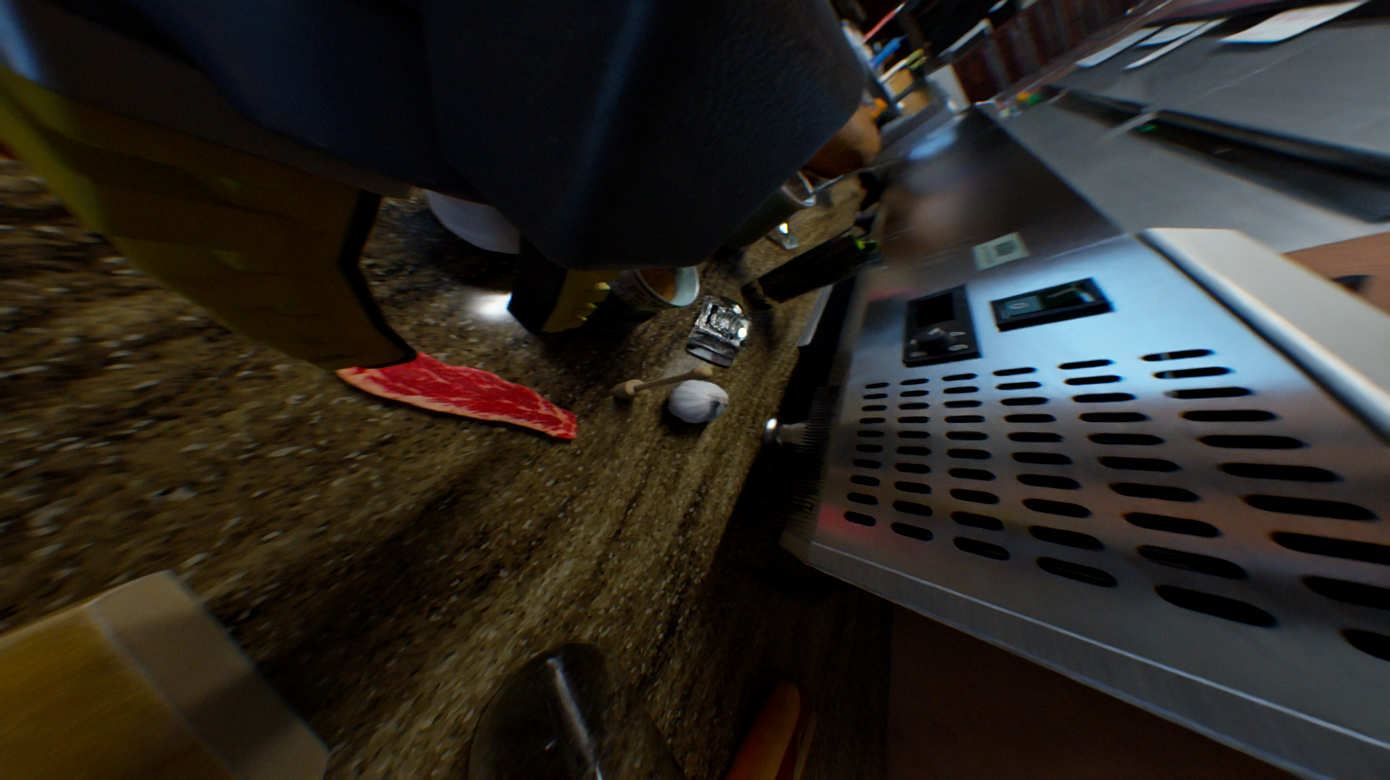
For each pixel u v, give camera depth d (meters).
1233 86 0.661
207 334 0.133
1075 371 0.138
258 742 0.103
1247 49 0.724
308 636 0.125
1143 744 0.220
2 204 0.115
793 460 0.338
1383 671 0.061
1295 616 0.070
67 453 0.108
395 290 0.176
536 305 0.096
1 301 0.109
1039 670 0.270
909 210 0.426
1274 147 0.480
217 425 0.127
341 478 0.143
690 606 0.221
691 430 0.269
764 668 0.240
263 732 0.105
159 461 0.117
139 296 0.126
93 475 0.109
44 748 0.080
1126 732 0.227
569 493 0.197
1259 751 0.062
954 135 0.576
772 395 0.351
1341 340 0.099
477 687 0.148
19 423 0.104
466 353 0.187
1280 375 0.099
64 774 0.080
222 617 0.115
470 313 0.195
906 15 2.232
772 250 0.459
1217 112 0.633
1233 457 0.092
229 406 0.131
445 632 0.147
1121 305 0.147
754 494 0.289
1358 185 0.382
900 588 0.118
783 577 0.271
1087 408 0.124
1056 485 0.121
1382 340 0.097
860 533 0.143
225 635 0.113
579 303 0.096
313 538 0.133
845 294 0.527
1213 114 0.636
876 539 0.137
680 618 0.214
